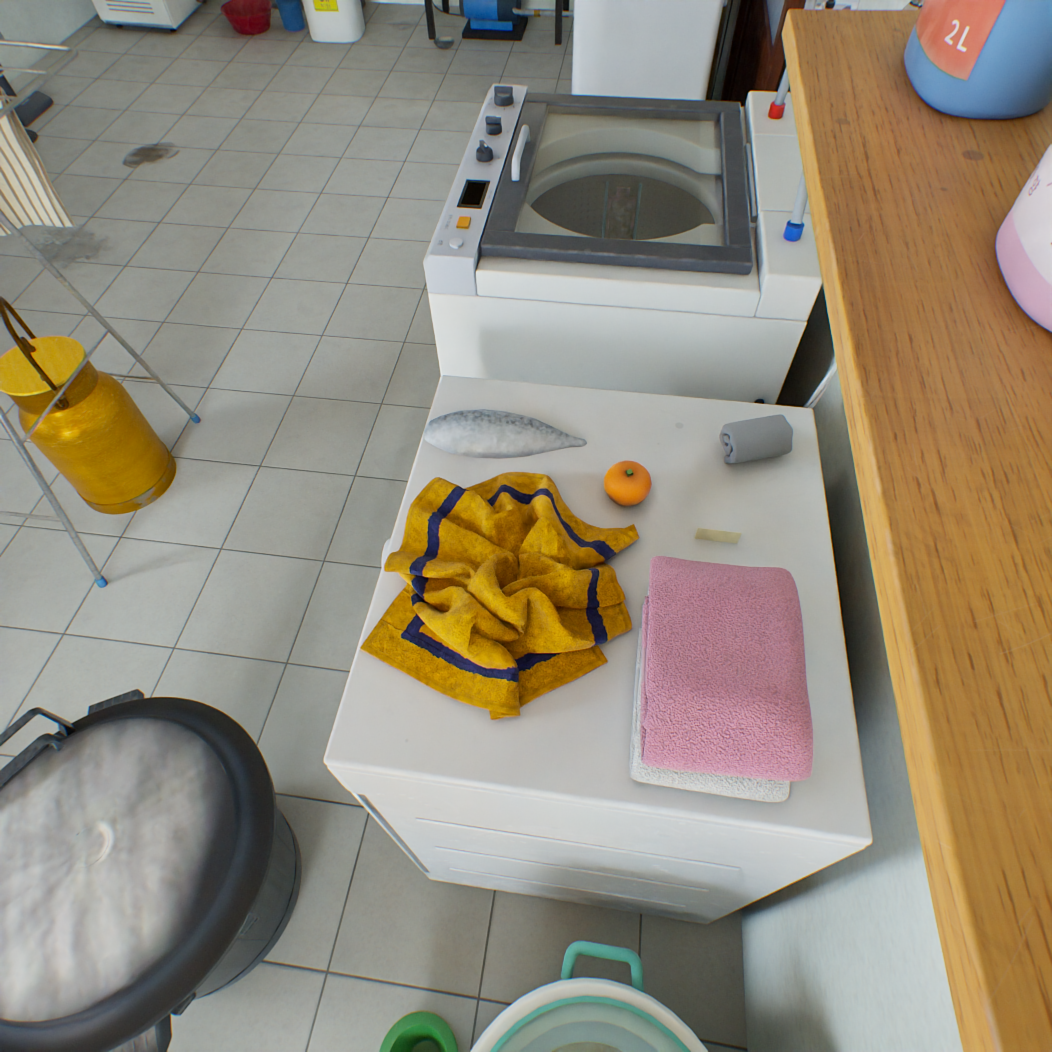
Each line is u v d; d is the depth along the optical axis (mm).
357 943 1362
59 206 1709
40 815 1061
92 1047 944
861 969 836
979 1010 194
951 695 241
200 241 2776
